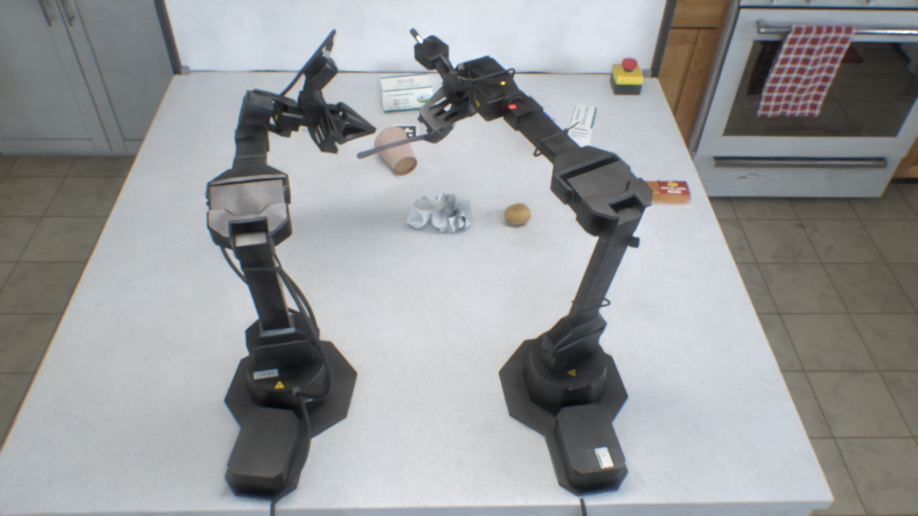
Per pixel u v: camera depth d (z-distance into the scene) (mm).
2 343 2254
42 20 2482
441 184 1649
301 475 1137
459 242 1516
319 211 1574
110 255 1465
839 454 2050
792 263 2587
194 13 1854
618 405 1231
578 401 1190
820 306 2445
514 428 1206
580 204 934
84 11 2463
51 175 2833
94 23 2493
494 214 1581
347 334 1337
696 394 1262
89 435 1177
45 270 2476
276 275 972
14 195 2744
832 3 2236
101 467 1138
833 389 2207
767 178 2703
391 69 1978
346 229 1536
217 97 1875
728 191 2742
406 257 1481
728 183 2715
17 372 2179
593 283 1029
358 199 1605
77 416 1202
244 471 1080
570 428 1145
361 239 1516
